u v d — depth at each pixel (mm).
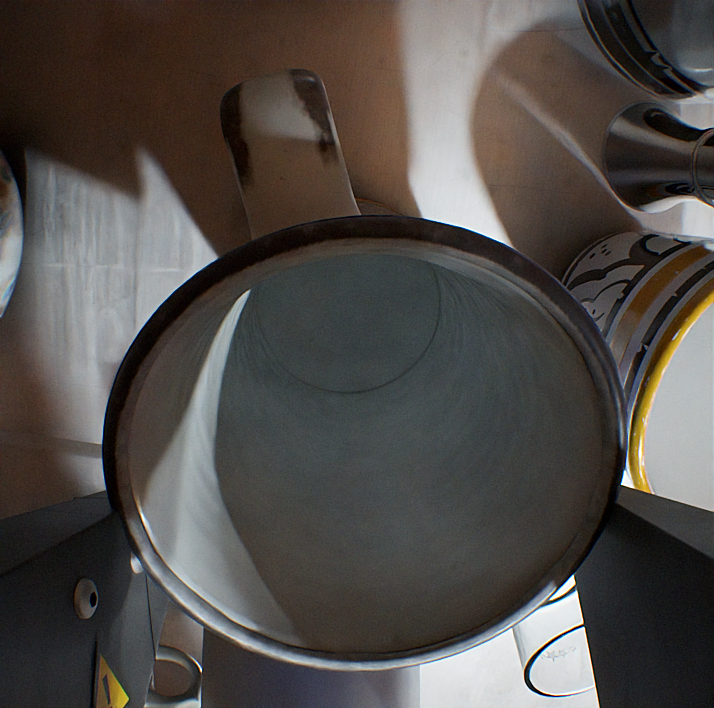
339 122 177
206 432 119
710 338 181
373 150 181
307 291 188
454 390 156
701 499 145
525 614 98
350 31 166
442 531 123
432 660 102
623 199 187
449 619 105
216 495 114
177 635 256
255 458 137
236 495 121
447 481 135
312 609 109
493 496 119
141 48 164
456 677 276
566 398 94
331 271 186
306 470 147
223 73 169
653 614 71
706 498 145
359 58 169
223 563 105
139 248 189
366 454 158
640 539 78
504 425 124
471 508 123
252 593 105
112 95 169
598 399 85
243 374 153
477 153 182
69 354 202
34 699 55
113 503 86
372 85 173
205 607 96
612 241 174
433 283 183
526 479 110
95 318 197
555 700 294
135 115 172
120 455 83
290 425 161
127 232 187
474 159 183
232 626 98
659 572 71
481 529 116
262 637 100
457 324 160
